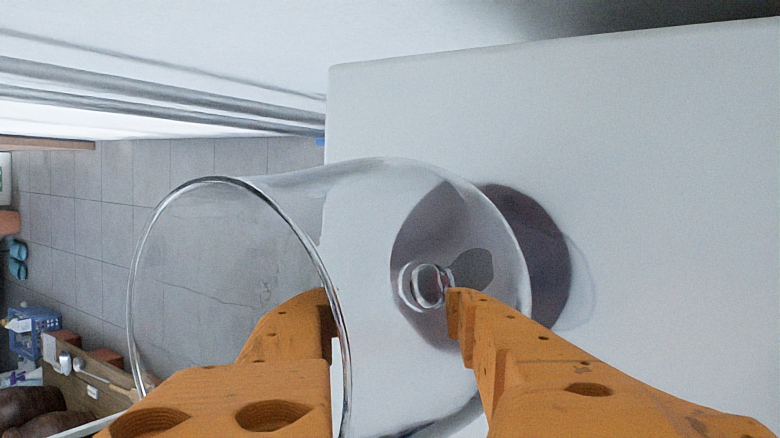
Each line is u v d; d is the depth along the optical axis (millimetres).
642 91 197
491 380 85
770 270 176
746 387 181
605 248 208
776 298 175
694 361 191
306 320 93
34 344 2683
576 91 211
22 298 3129
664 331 196
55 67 509
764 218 176
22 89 661
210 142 1950
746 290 180
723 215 183
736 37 178
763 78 174
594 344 212
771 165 174
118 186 2367
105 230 2460
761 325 178
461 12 372
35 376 2738
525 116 224
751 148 177
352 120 280
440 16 384
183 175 2062
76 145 2395
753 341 179
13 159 3106
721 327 185
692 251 190
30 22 435
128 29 451
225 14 399
